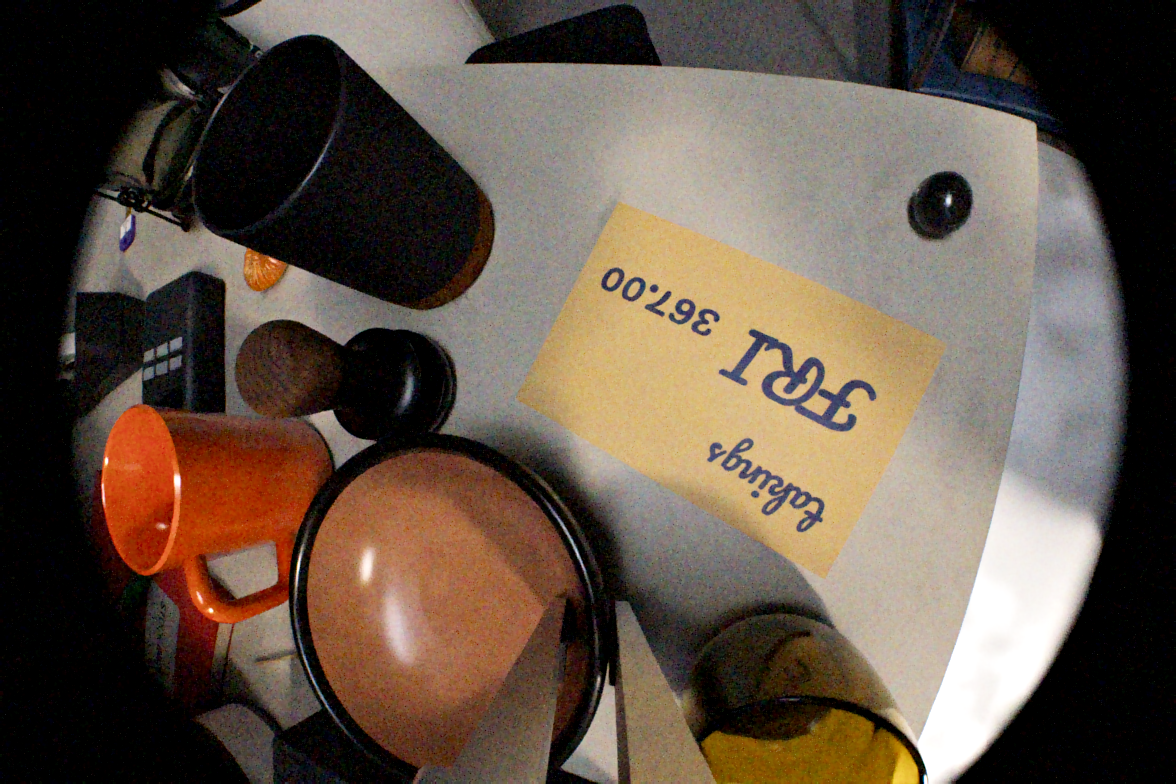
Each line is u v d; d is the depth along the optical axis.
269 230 0.153
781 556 0.199
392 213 0.182
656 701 0.117
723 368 0.204
